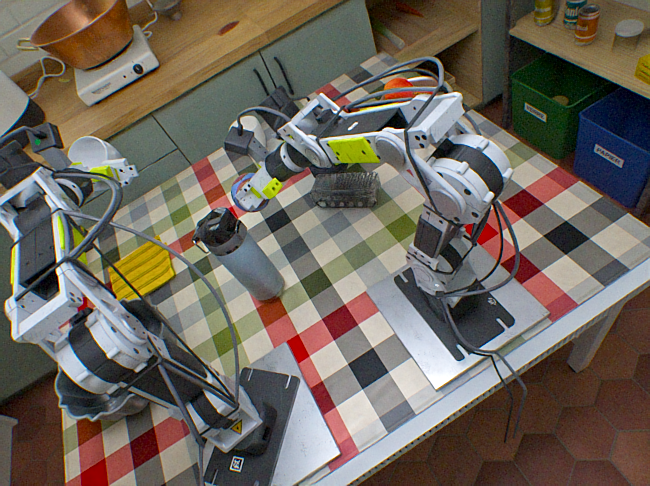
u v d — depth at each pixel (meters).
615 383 1.265
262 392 0.789
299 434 0.735
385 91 0.519
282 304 0.917
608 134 1.437
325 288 0.907
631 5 1.461
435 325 0.763
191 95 1.329
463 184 0.431
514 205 0.883
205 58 1.299
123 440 0.844
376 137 0.466
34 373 1.799
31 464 1.713
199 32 1.428
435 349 0.748
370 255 0.921
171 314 0.995
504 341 0.721
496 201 0.521
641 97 1.576
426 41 1.720
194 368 0.585
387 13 1.905
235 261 0.790
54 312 0.410
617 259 0.755
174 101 1.317
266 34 1.290
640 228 0.774
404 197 0.985
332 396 0.769
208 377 0.613
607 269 0.750
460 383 0.716
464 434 1.312
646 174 1.401
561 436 1.231
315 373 0.804
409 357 0.767
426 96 0.467
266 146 1.256
